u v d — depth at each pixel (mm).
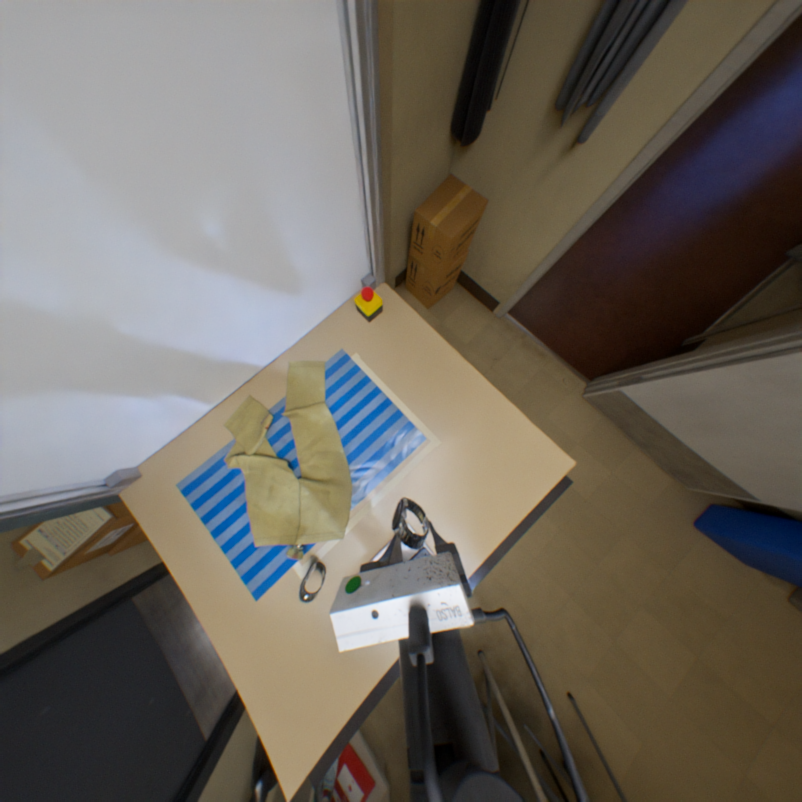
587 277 1571
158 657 1023
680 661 1178
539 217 985
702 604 1217
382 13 633
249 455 513
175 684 1010
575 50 708
